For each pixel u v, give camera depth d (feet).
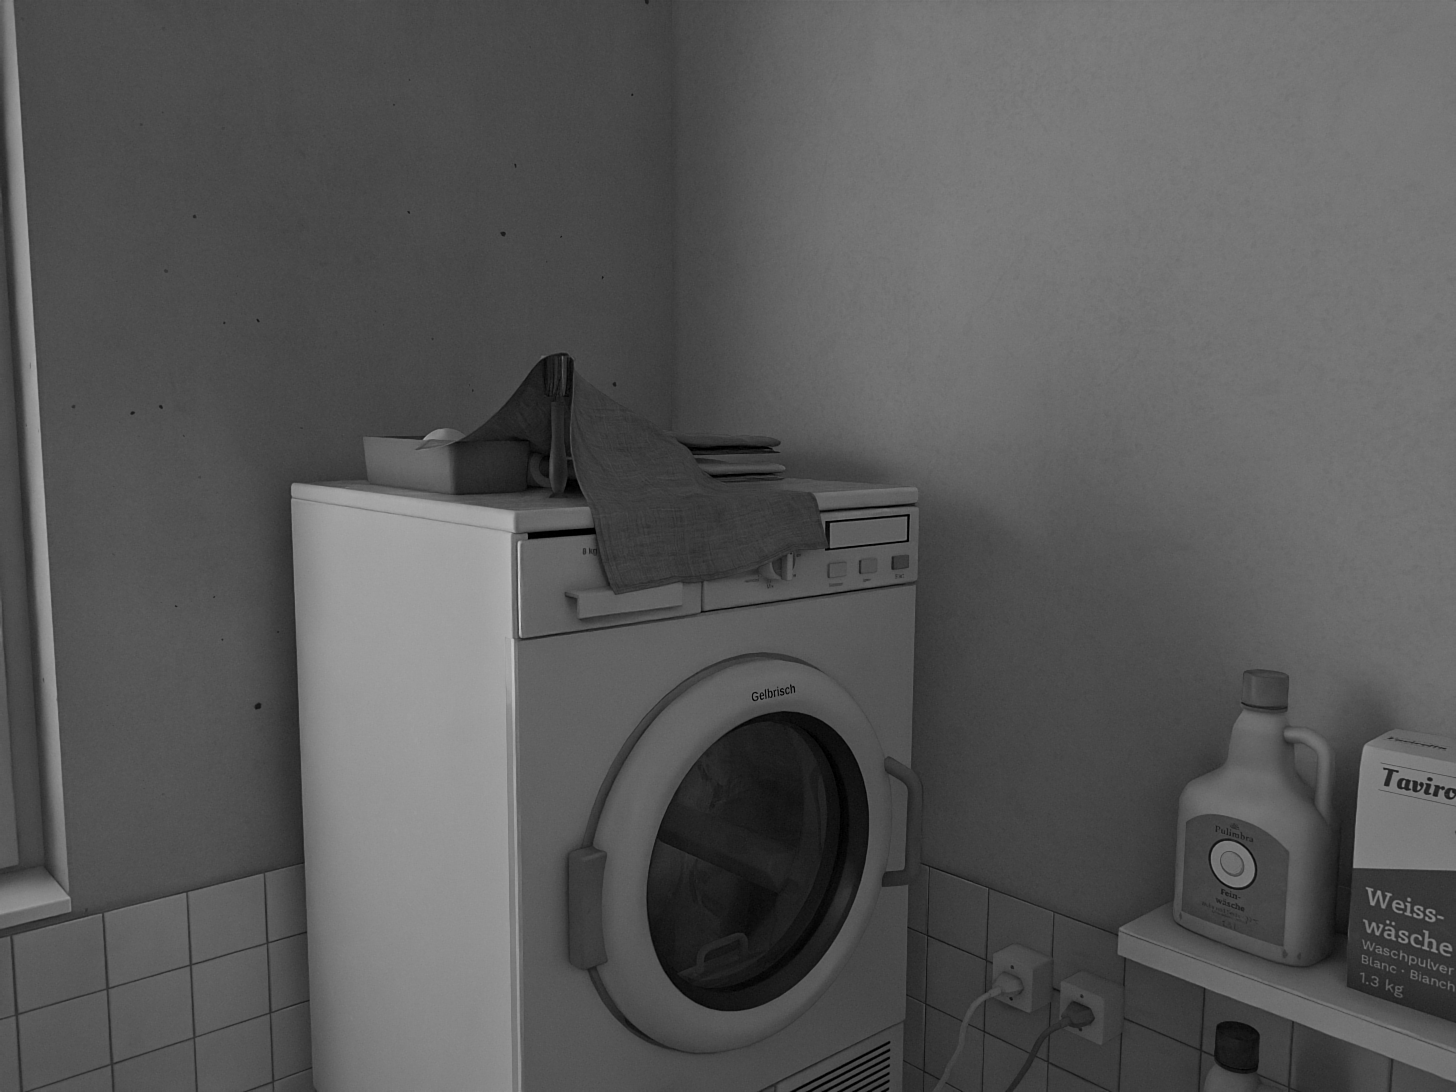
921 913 5.576
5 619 5.038
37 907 4.800
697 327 6.512
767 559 4.400
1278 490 4.238
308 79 5.244
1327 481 4.111
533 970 4.034
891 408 5.534
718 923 5.468
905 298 5.425
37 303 4.646
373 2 5.400
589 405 4.404
